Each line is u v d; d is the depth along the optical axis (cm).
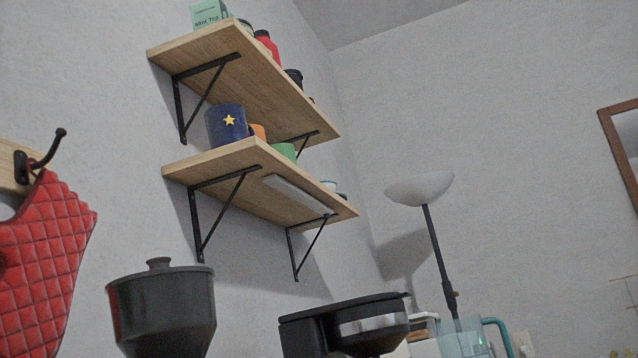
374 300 103.6
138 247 94.5
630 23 266.4
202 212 119.5
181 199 112.7
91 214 78.2
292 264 160.8
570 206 255.9
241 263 130.2
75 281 73.1
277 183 121.6
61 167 82.5
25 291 63.9
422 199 231.8
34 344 63.0
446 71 288.9
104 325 81.3
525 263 256.1
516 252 258.4
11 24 81.3
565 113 266.0
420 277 269.0
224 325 114.3
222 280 119.0
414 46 297.5
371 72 301.7
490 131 274.9
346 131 296.0
